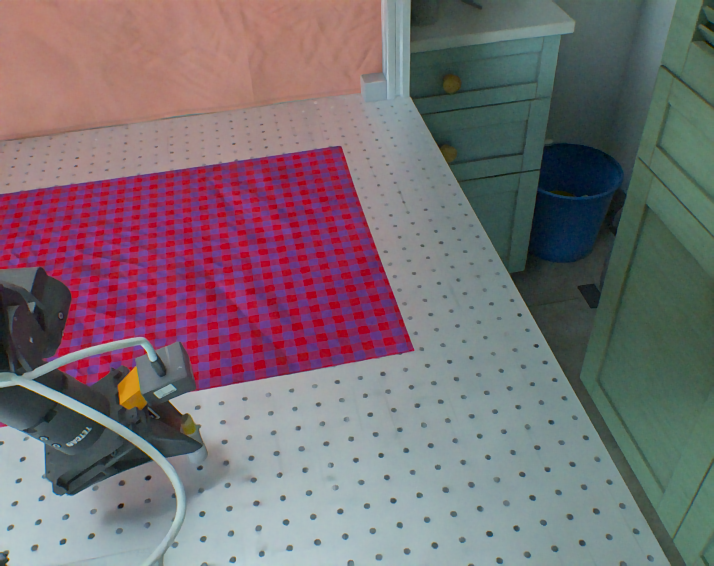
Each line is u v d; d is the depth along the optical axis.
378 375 0.769
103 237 0.975
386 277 0.886
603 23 1.937
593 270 2.055
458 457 0.687
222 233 0.969
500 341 0.797
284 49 1.185
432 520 0.639
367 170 1.071
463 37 1.411
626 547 0.611
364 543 0.625
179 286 0.892
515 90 1.534
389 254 0.921
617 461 1.579
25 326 0.509
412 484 0.667
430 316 0.832
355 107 1.220
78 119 1.193
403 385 0.757
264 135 1.163
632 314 1.357
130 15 1.101
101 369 0.793
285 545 0.627
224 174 1.080
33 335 0.521
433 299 0.854
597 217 1.969
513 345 0.792
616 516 0.633
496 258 0.905
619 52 2.005
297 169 1.080
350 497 0.660
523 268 1.895
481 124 1.574
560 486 0.658
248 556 0.621
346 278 0.888
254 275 0.901
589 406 1.695
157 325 0.841
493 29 1.423
